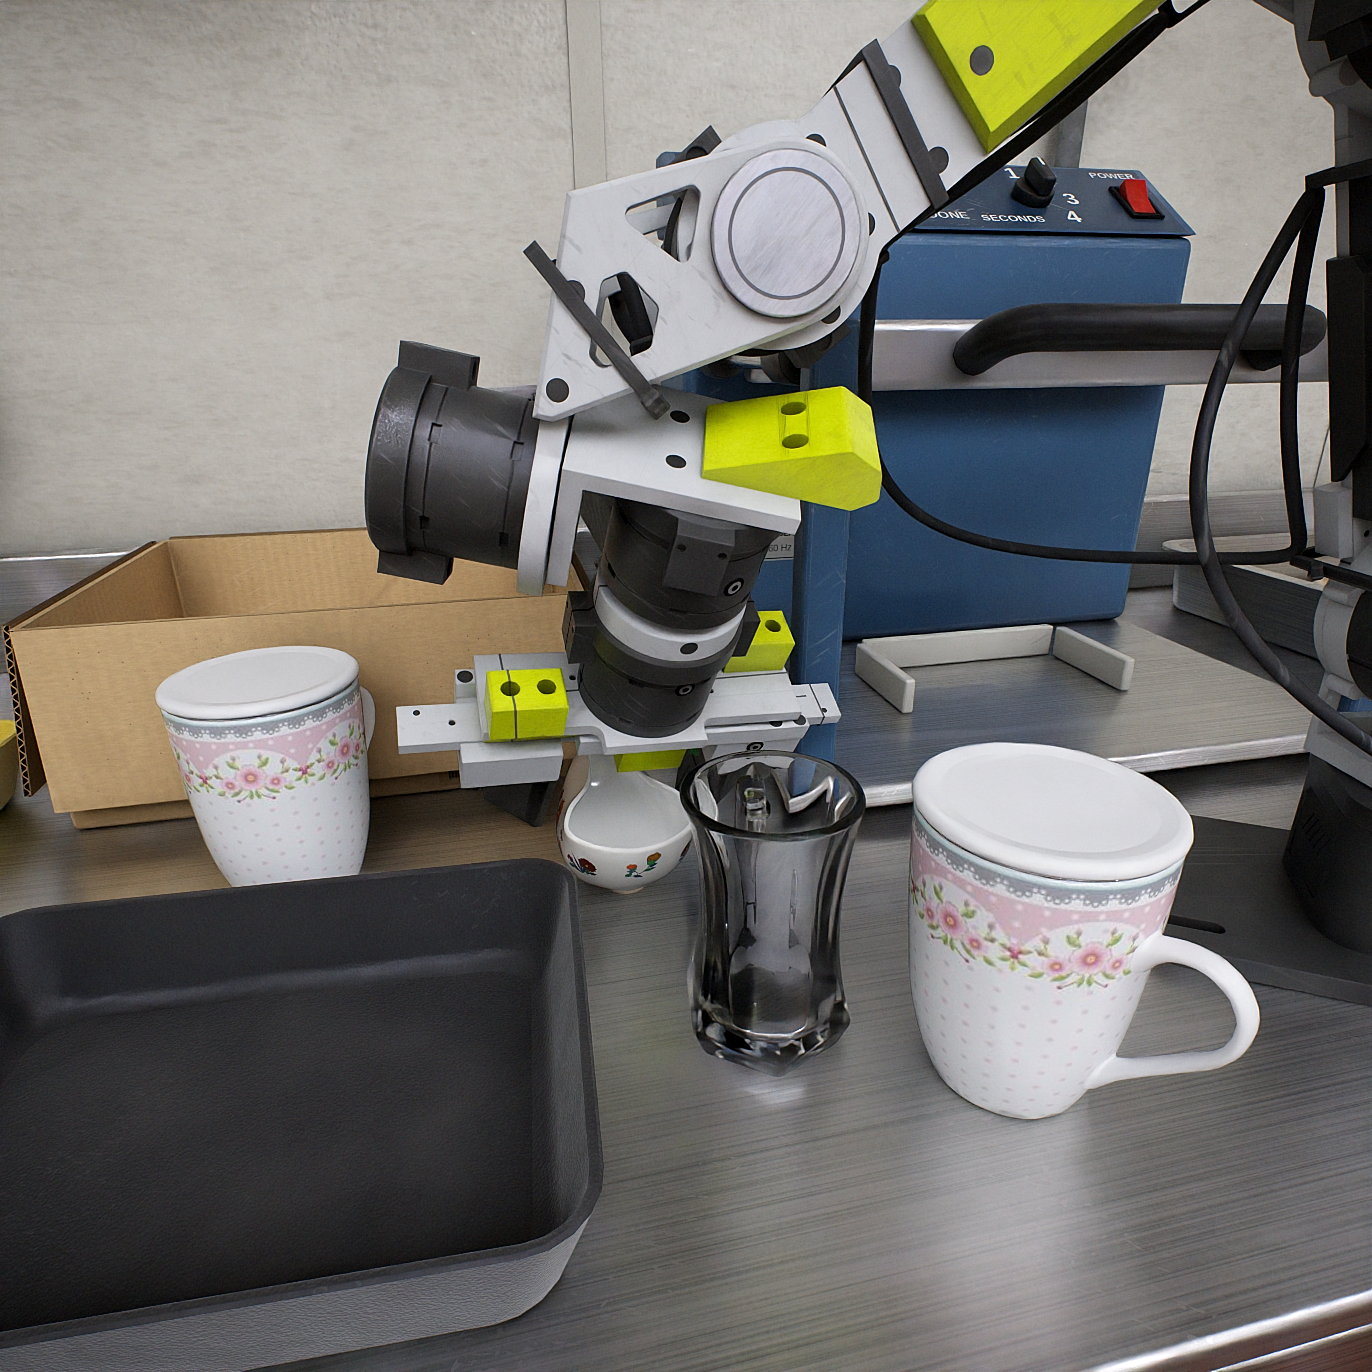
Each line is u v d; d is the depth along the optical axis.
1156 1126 0.293
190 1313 0.196
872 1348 0.229
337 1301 0.204
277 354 0.708
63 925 0.341
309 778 0.381
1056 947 0.253
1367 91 0.278
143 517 0.729
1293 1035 0.331
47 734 0.448
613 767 0.484
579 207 0.228
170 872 0.443
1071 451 0.682
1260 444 0.950
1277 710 0.563
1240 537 0.892
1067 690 0.600
